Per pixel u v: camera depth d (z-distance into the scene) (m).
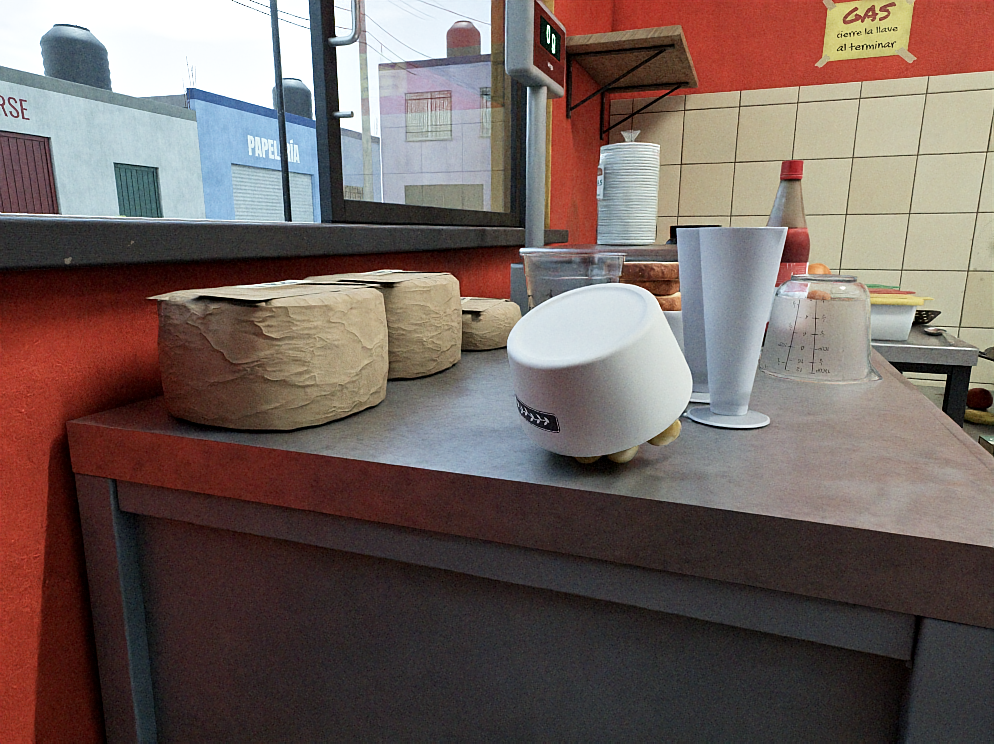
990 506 0.311
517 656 0.376
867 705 0.315
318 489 0.383
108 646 0.472
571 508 0.331
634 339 0.325
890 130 1.827
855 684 0.315
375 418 0.451
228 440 0.403
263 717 0.454
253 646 0.445
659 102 2.010
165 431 0.421
